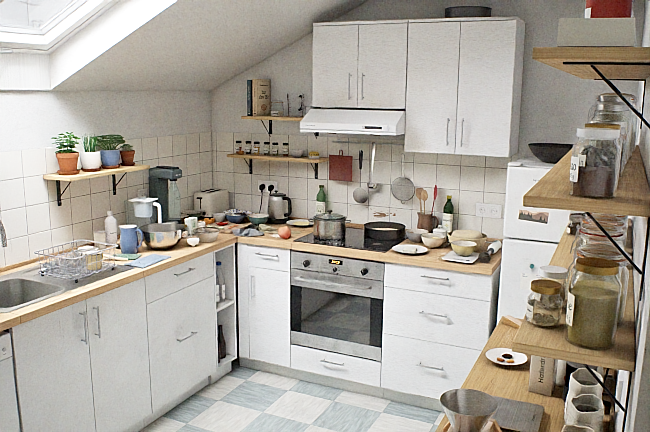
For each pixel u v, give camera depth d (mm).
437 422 3491
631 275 1562
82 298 2802
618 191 1144
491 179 3791
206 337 3749
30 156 3198
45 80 3217
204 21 3204
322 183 4289
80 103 3473
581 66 1259
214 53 3766
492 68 3376
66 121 3396
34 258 3267
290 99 4107
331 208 4292
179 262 3417
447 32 3446
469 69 3429
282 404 3681
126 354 3127
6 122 3056
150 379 3314
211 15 3162
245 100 4447
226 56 3915
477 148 3485
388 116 3597
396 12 3873
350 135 4147
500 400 1838
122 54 3192
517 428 1682
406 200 4019
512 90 3354
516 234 3157
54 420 2736
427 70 3531
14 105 3088
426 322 3493
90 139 3439
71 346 2793
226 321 4049
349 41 3701
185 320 3546
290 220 4325
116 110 3728
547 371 1891
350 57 3715
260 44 3951
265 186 4476
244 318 4032
